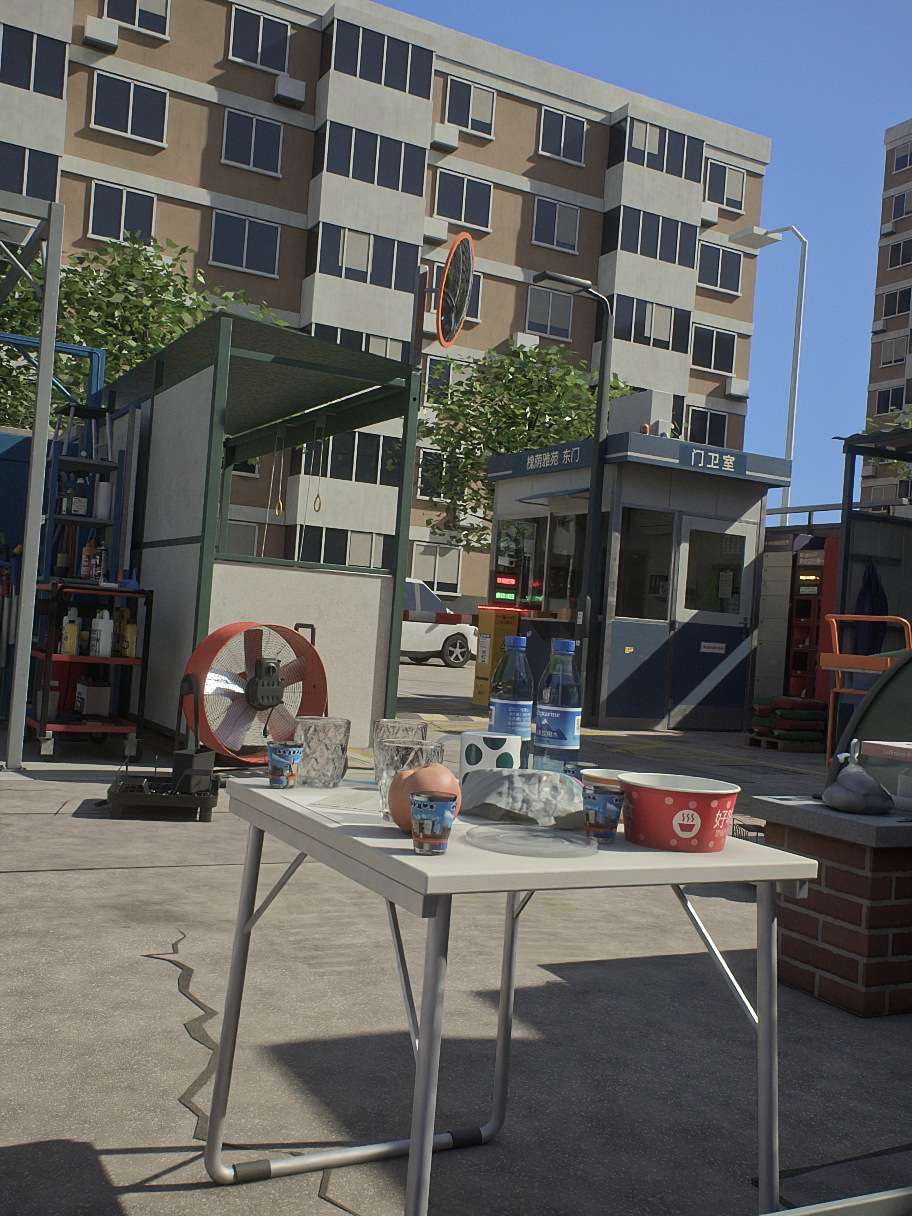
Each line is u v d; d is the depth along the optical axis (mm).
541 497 11252
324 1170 1728
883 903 2675
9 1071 2008
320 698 5764
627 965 2930
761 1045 1354
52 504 6873
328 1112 1929
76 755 6157
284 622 6187
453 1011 2478
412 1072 2126
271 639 6155
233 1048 1649
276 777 1593
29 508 5462
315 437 7846
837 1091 2198
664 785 1463
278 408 8112
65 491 8069
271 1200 1630
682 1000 2678
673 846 1340
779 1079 2234
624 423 12370
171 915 3086
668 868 1254
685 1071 2236
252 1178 1673
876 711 5117
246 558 6073
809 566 12756
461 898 3520
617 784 1508
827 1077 2266
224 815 4650
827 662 6190
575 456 11336
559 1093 2081
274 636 5806
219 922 3050
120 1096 1936
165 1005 2388
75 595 7518
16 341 7572
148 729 7719
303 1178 1699
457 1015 2455
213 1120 1646
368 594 6408
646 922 3395
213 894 3346
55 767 5661
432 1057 1149
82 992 2433
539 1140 1883
